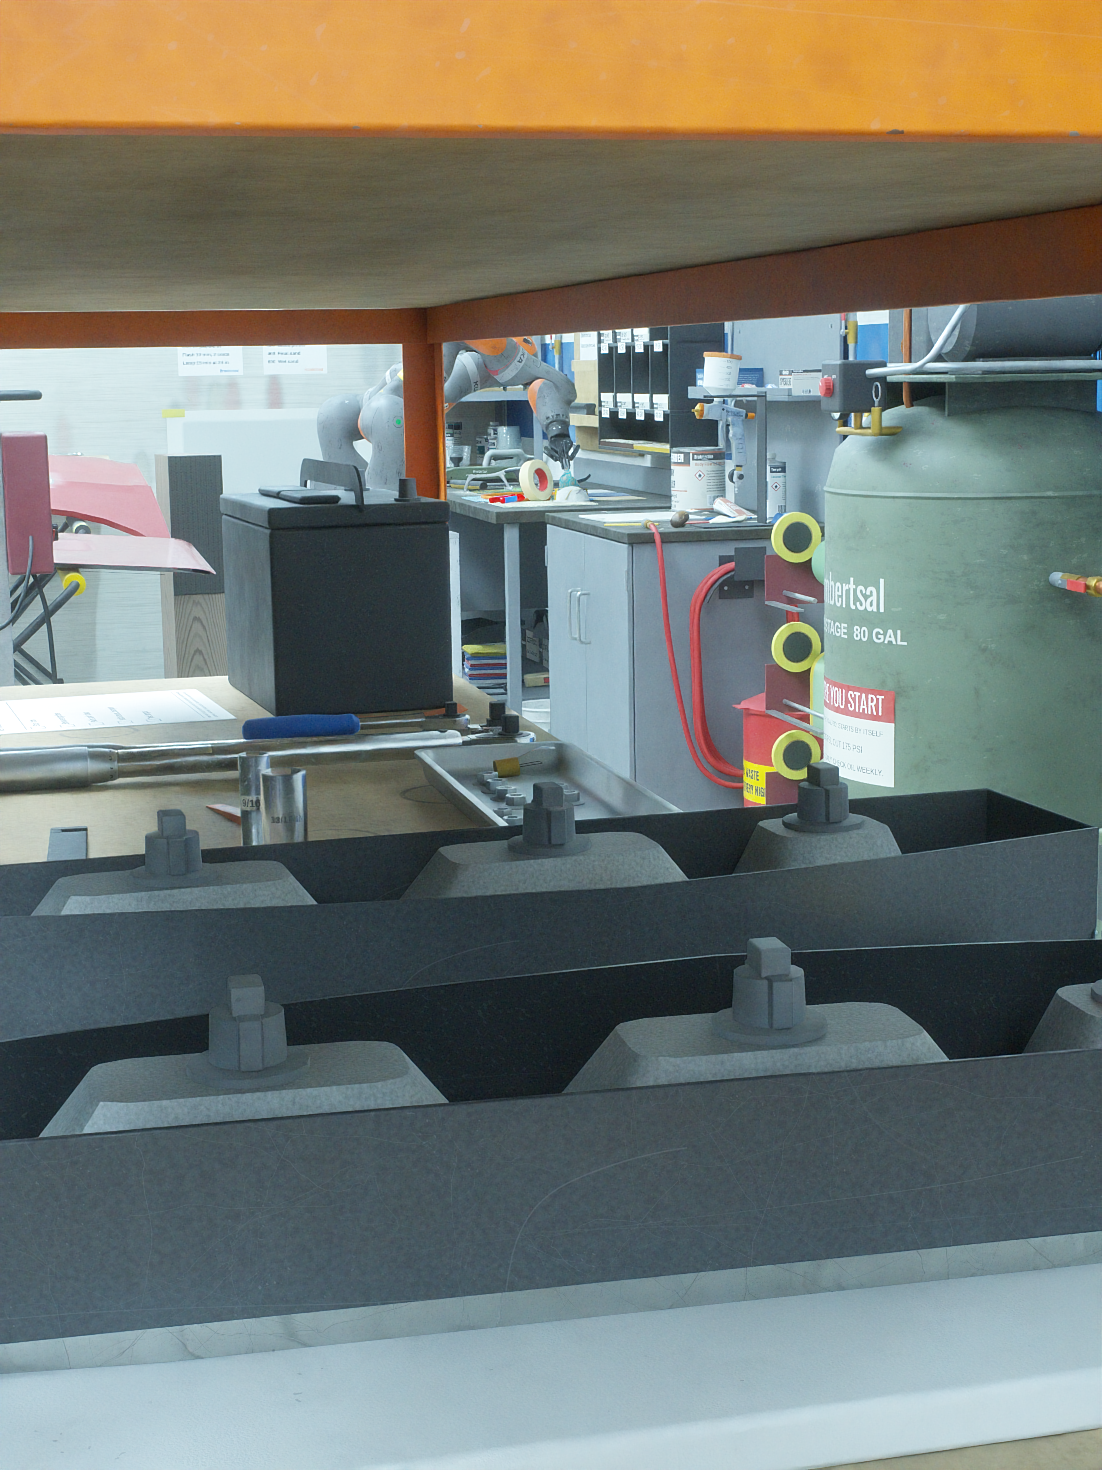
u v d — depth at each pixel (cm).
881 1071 72.3
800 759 560.2
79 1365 69.1
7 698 227.9
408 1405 66.5
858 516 418.9
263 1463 63.1
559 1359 69.4
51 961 94.7
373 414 729.5
